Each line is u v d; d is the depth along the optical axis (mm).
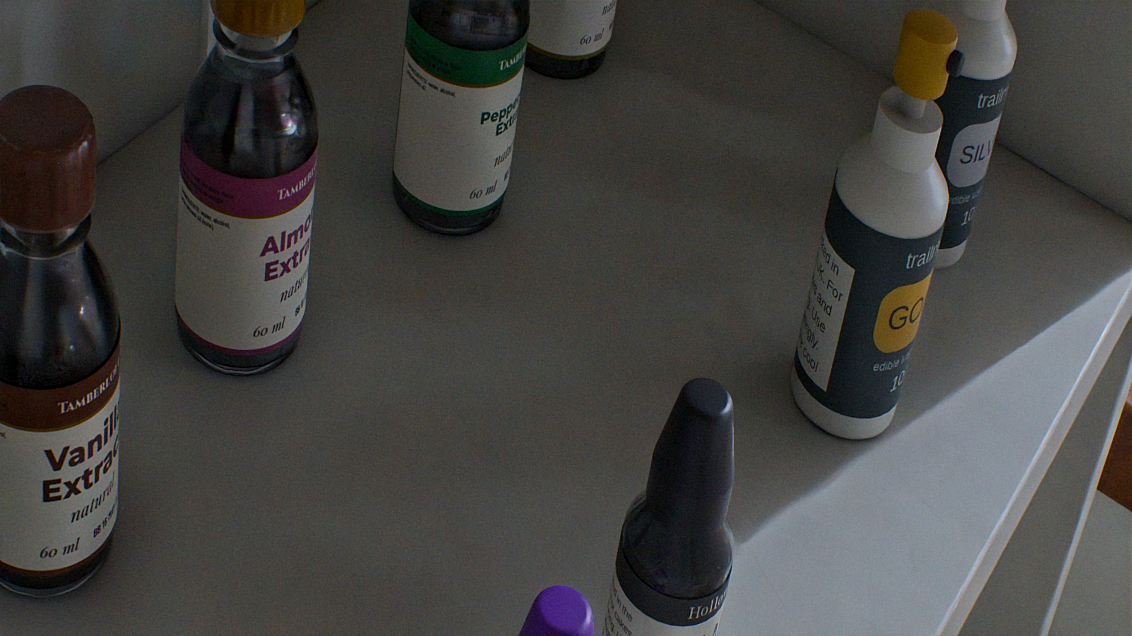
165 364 537
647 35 691
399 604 495
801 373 566
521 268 592
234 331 528
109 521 477
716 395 443
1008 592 753
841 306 546
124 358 536
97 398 452
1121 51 648
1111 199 670
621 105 659
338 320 562
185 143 510
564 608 392
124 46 582
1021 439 580
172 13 597
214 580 489
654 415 559
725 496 449
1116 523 828
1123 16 643
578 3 645
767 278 610
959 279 628
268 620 484
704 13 707
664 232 617
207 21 616
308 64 643
